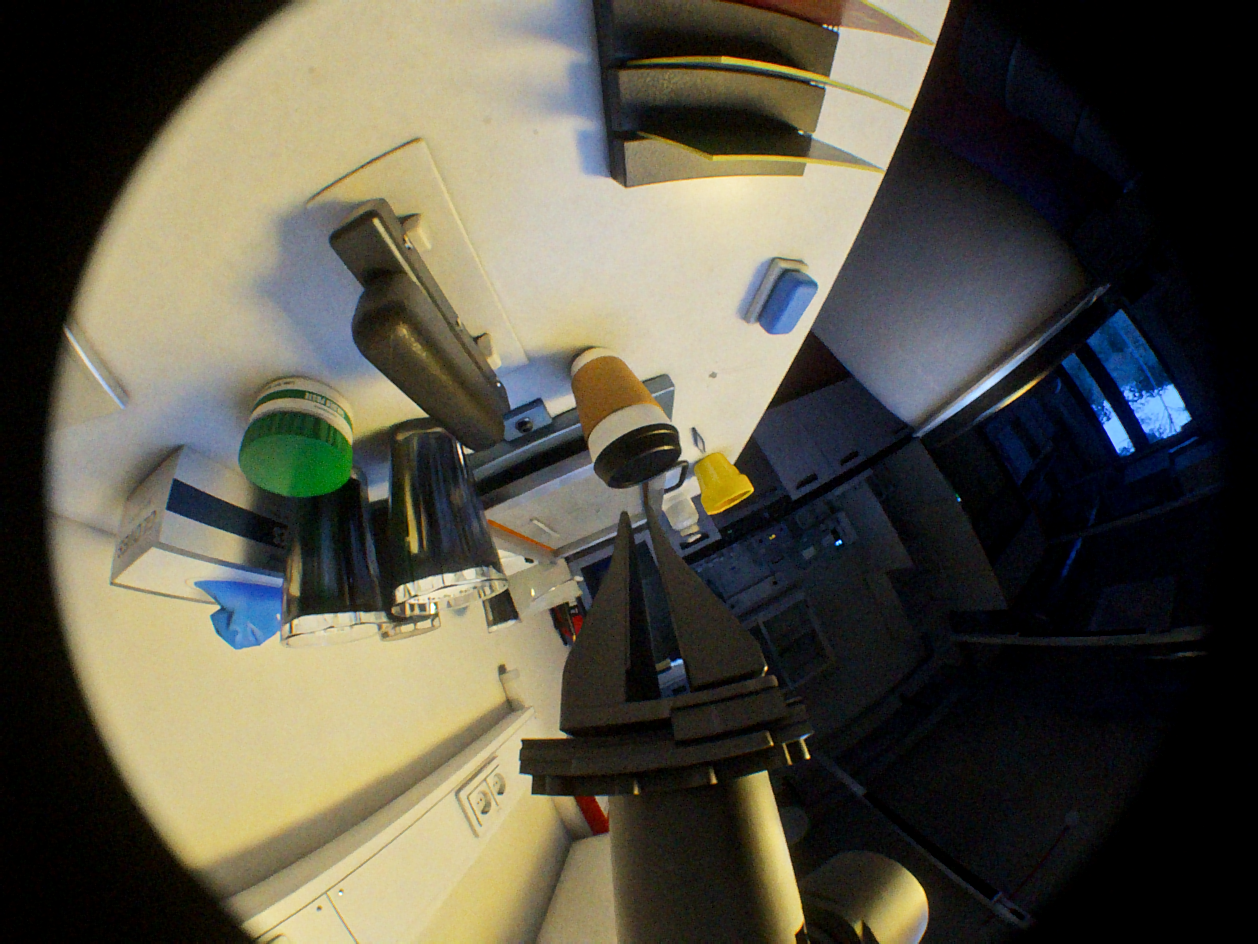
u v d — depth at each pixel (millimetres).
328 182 59
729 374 336
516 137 82
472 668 585
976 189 186
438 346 86
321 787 163
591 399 197
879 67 62
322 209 64
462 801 277
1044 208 831
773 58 59
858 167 75
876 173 135
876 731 1866
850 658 2234
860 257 346
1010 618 1754
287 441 106
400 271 78
